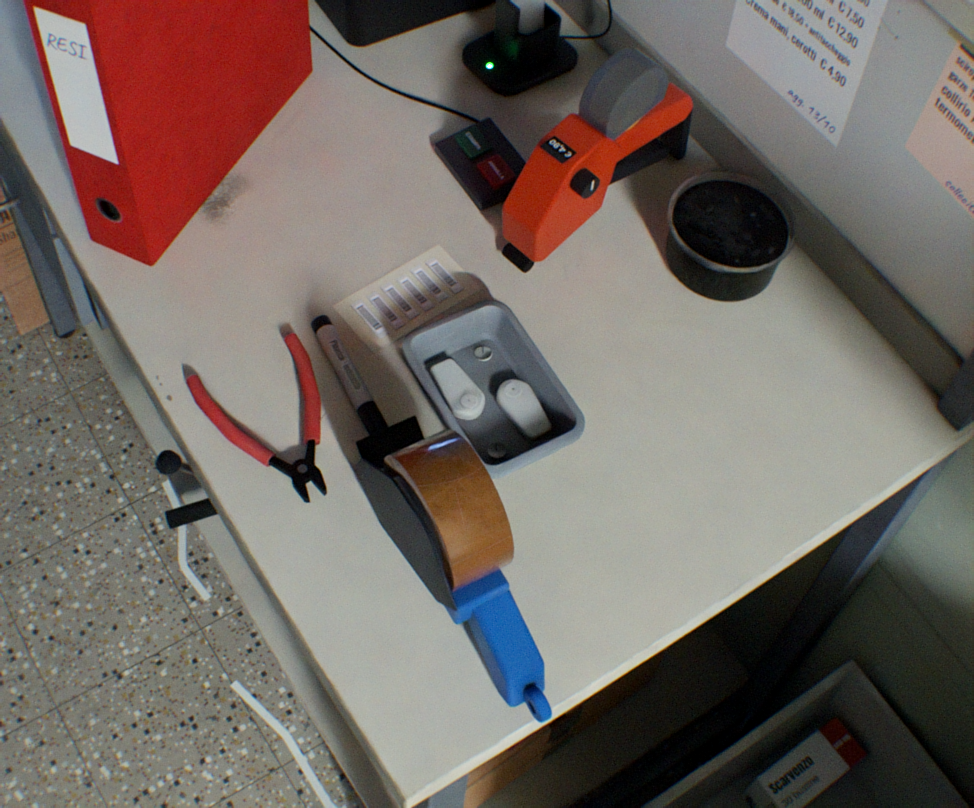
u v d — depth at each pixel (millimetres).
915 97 934
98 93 925
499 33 1224
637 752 1596
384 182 1165
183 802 1725
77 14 859
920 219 995
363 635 926
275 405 1029
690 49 1161
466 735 889
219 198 1146
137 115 968
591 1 1253
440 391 1032
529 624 937
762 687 1579
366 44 1252
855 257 1081
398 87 1234
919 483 1103
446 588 857
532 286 1107
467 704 901
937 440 1041
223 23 1032
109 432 2044
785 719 1368
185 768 1752
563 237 1103
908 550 1246
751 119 1132
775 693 1608
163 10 936
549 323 1086
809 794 1386
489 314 1056
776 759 1491
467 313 1045
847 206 1070
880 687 1413
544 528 981
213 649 1853
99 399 2077
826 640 1478
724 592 958
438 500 833
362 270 1108
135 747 1764
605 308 1098
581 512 990
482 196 1144
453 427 985
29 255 1938
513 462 971
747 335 1090
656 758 1613
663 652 1548
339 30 1258
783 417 1046
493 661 877
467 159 1166
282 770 1760
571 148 1034
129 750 1761
